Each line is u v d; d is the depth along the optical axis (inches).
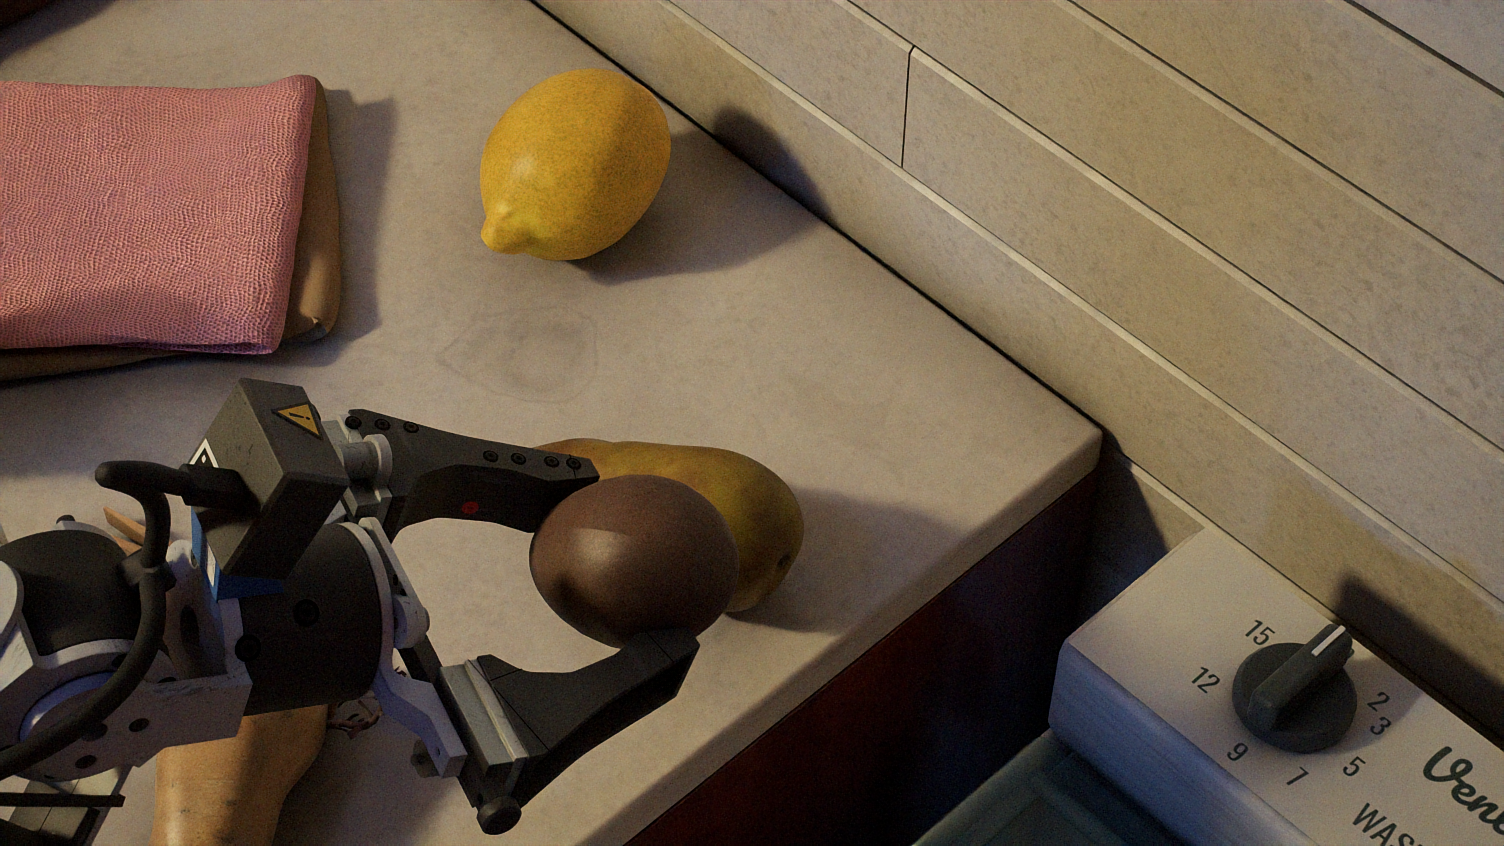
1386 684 35.45
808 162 43.80
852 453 40.80
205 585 29.86
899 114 40.88
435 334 42.41
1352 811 34.15
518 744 30.20
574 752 31.63
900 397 41.56
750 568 37.19
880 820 44.16
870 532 39.79
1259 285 36.51
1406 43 31.68
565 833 36.32
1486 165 31.71
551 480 33.91
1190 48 34.70
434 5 47.67
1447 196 32.53
